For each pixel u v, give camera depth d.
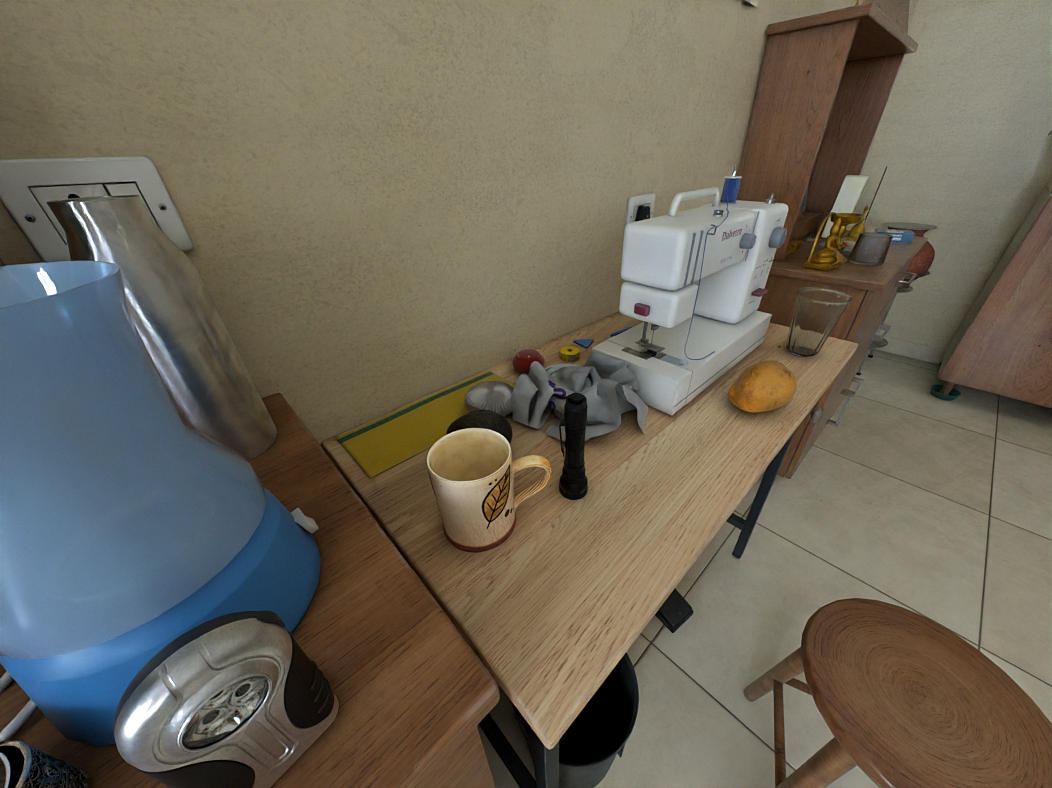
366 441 0.580
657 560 0.402
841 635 0.613
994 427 1.739
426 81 0.507
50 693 0.185
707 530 0.431
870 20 0.918
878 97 1.348
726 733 0.860
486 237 0.660
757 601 1.107
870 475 1.511
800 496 1.431
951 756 0.489
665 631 1.045
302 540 0.278
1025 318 1.618
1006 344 1.685
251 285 0.459
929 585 1.132
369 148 0.491
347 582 0.284
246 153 0.413
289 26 0.400
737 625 1.053
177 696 0.140
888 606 0.649
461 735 0.215
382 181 0.515
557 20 0.601
